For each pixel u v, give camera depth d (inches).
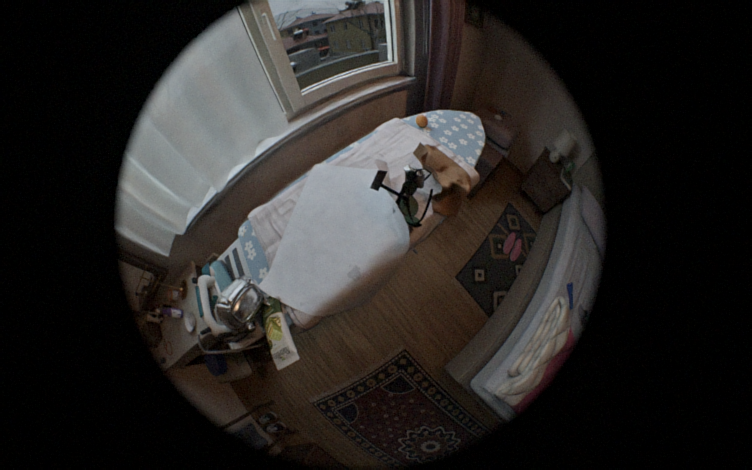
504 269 41.65
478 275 42.84
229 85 11.20
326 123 27.61
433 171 16.37
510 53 22.65
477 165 41.88
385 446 21.43
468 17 15.80
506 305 32.42
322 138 29.66
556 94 18.19
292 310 14.14
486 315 37.49
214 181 15.24
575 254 18.80
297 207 19.11
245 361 27.80
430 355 35.94
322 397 33.05
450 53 19.80
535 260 33.00
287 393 33.61
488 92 43.78
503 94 38.59
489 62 32.84
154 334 13.65
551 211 37.93
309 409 30.82
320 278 15.13
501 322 28.66
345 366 37.57
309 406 31.40
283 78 17.89
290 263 16.32
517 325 23.12
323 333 42.50
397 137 22.11
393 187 18.55
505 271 41.31
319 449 20.74
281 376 36.55
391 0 12.40
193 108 9.17
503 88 36.66
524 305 25.64
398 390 32.17
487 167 38.95
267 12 7.21
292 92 20.67
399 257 15.60
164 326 17.37
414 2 12.20
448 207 16.86
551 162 31.61
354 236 16.66
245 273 17.16
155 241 11.82
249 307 12.08
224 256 18.54
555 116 24.03
